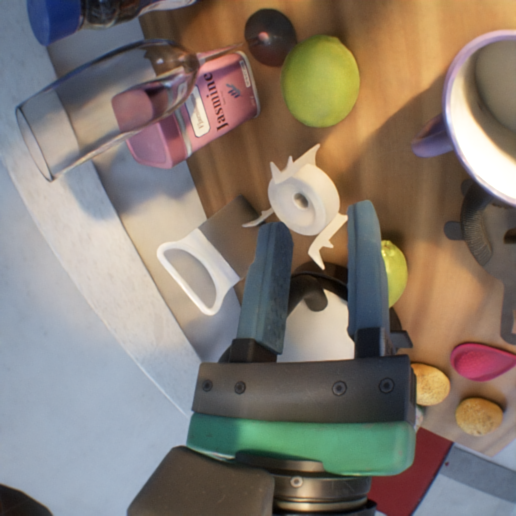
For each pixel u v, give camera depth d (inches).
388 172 10.46
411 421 3.47
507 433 12.96
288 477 3.06
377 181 11.02
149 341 18.24
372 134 9.96
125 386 20.12
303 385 3.88
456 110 4.86
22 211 12.51
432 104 7.83
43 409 15.50
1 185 11.31
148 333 18.03
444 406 15.93
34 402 14.96
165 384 20.16
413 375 3.82
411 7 6.21
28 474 14.89
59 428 16.59
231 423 4.05
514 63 5.09
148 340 18.16
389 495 42.51
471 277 10.33
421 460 45.44
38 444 15.43
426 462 44.80
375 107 9.23
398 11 6.55
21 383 14.15
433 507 69.63
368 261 4.63
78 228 13.27
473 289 10.53
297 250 16.83
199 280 22.60
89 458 18.90
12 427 13.84
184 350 20.61
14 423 13.95
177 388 21.12
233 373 4.48
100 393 18.65
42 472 15.81
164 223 19.11
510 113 6.04
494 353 11.07
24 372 14.23
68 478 17.64
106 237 14.50
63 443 16.98
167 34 12.71
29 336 14.19
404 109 8.58
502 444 13.73
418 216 10.65
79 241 13.48
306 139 12.01
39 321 14.53
